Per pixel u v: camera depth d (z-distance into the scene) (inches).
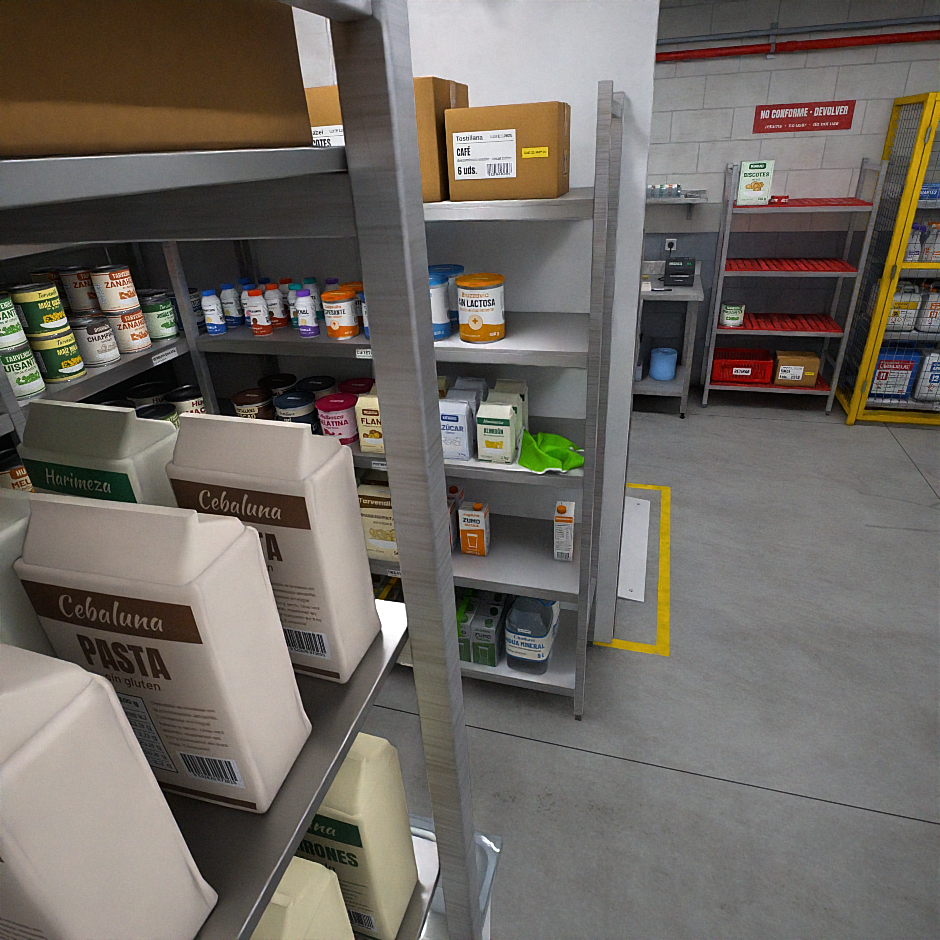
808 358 166.70
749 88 155.76
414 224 12.57
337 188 12.53
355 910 20.34
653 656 94.38
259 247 82.89
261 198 13.11
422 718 19.21
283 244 81.67
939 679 87.21
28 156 6.07
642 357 184.29
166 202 13.81
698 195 161.38
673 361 176.69
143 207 14.04
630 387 77.01
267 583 12.32
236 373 93.88
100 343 63.70
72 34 7.00
